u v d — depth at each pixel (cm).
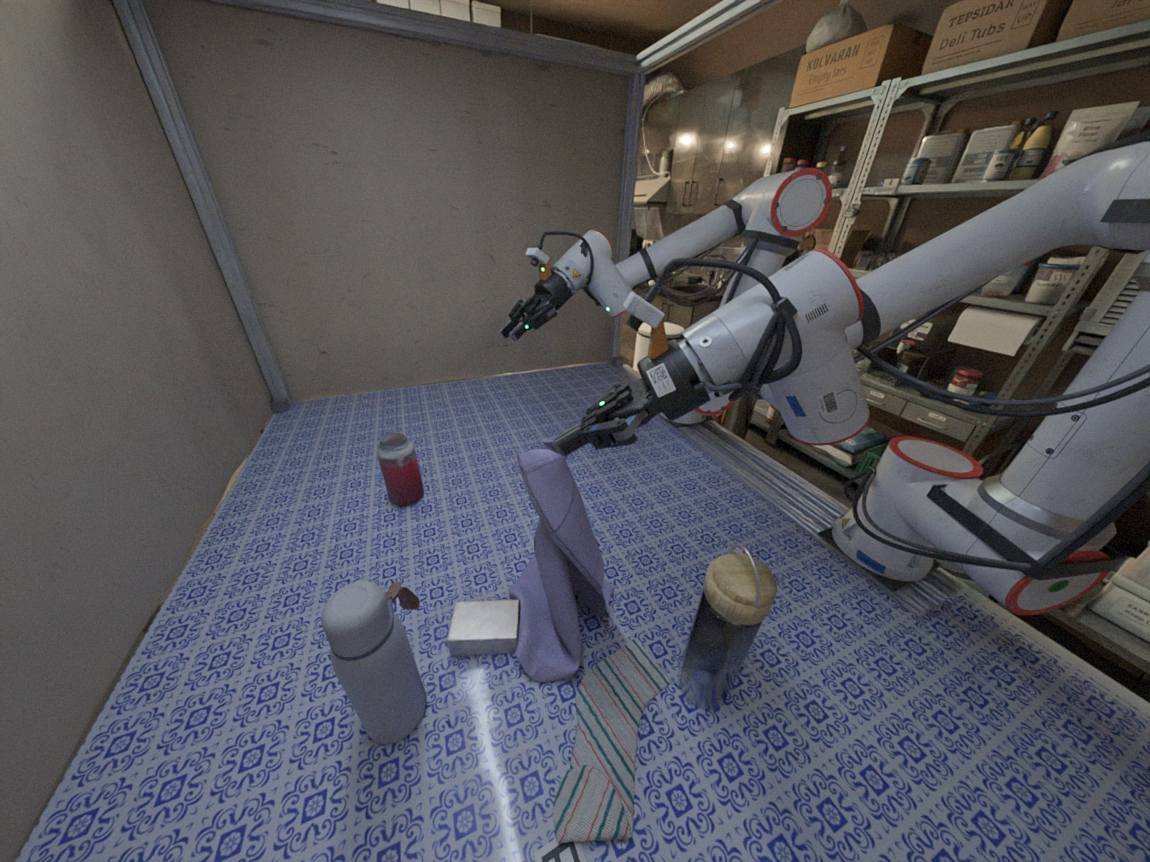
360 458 95.8
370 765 42.6
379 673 37.6
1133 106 122.2
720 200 280.3
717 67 300.0
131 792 40.0
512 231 125.9
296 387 121.8
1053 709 49.1
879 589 64.9
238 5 81.9
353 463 93.8
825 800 40.9
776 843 37.9
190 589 61.6
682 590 63.9
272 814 38.9
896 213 209.6
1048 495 43.0
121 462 56.8
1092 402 35.0
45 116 55.0
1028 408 172.9
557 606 48.4
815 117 219.1
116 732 44.5
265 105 91.1
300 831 37.8
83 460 50.7
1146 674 133.2
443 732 45.5
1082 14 125.5
